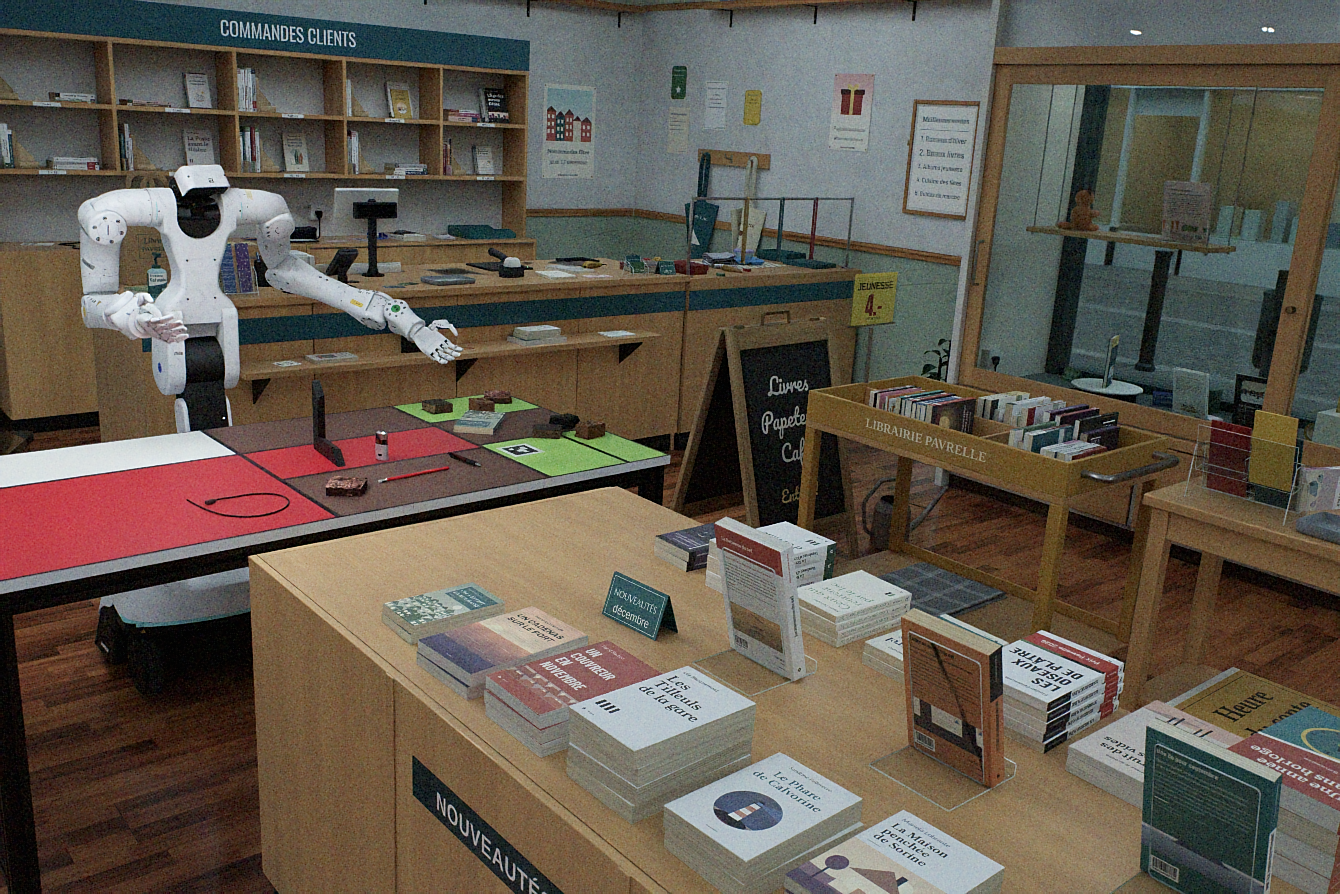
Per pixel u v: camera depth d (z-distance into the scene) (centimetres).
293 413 466.3
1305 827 139.3
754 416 410.0
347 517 245.3
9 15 531.6
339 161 654.4
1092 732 175.6
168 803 281.0
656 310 574.0
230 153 618.2
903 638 161.0
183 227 311.6
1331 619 433.0
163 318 267.8
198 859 261.0
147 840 266.7
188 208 313.0
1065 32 546.6
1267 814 125.0
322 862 215.6
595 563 231.1
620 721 150.1
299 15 641.3
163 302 318.4
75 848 262.4
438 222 724.3
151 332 275.8
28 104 545.2
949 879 125.6
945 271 623.8
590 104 776.2
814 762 163.0
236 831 271.7
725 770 156.1
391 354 477.5
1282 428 275.7
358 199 509.9
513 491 272.5
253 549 234.2
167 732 312.2
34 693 328.4
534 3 732.0
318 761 210.3
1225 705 306.4
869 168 654.4
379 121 657.0
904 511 419.8
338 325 468.9
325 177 644.8
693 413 605.4
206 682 339.9
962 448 332.9
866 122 651.2
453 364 508.2
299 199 664.6
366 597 209.2
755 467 409.8
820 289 643.9
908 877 125.5
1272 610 438.4
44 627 368.8
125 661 336.2
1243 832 128.3
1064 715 170.3
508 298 518.1
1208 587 325.3
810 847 138.2
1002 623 366.2
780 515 417.5
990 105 523.7
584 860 144.0
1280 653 401.0
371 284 492.7
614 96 787.4
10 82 560.5
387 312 354.3
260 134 641.9
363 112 657.4
